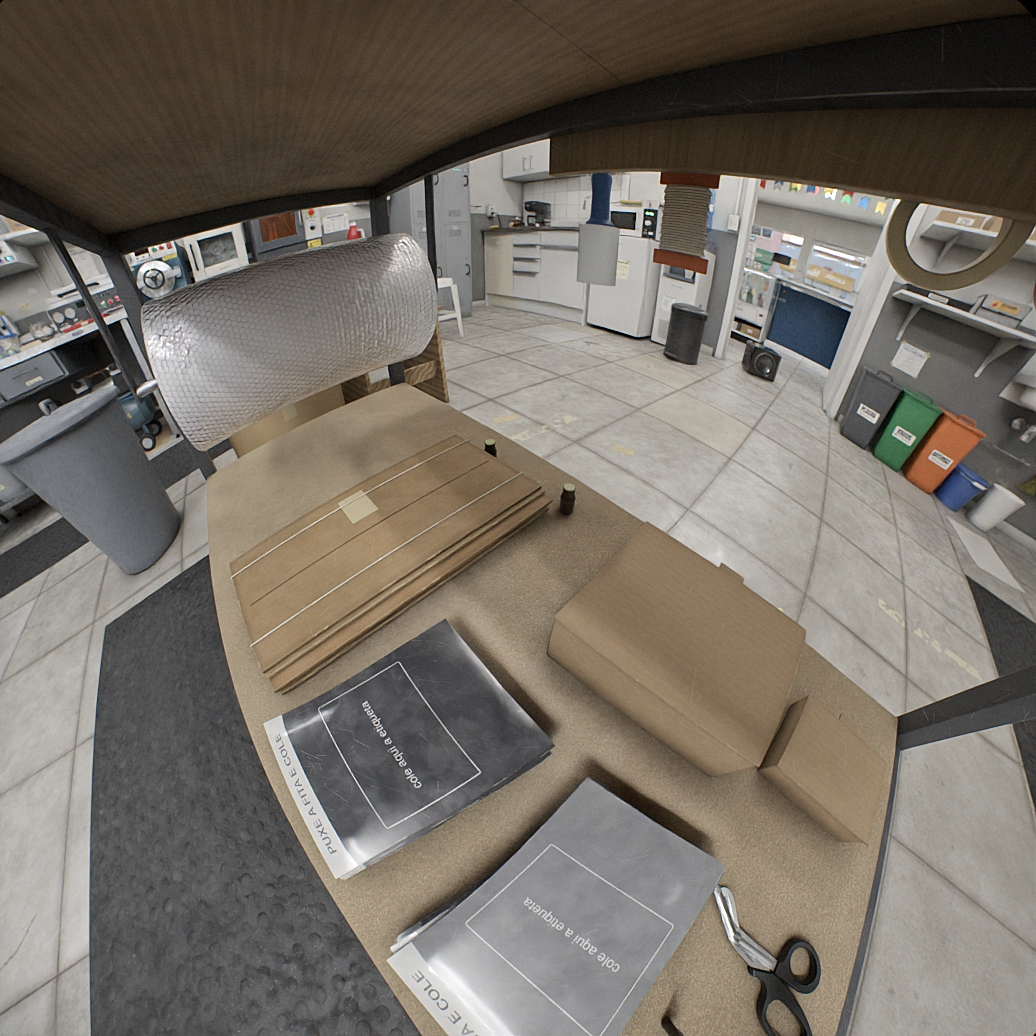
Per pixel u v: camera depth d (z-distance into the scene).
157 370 0.273
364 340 0.503
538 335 2.206
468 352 1.900
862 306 1.208
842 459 1.261
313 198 0.483
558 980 0.122
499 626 0.440
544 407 1.355
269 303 0.354
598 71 0.154
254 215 0.423
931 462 1.030
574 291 2.357
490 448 0.653
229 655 0.372
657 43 0.109
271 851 0.315
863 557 0.781
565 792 0.289
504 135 0.294
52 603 0.564
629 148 0.232
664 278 1.898
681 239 0.289
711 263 1.718
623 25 0.098
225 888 0.249
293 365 0.439
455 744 0.290
